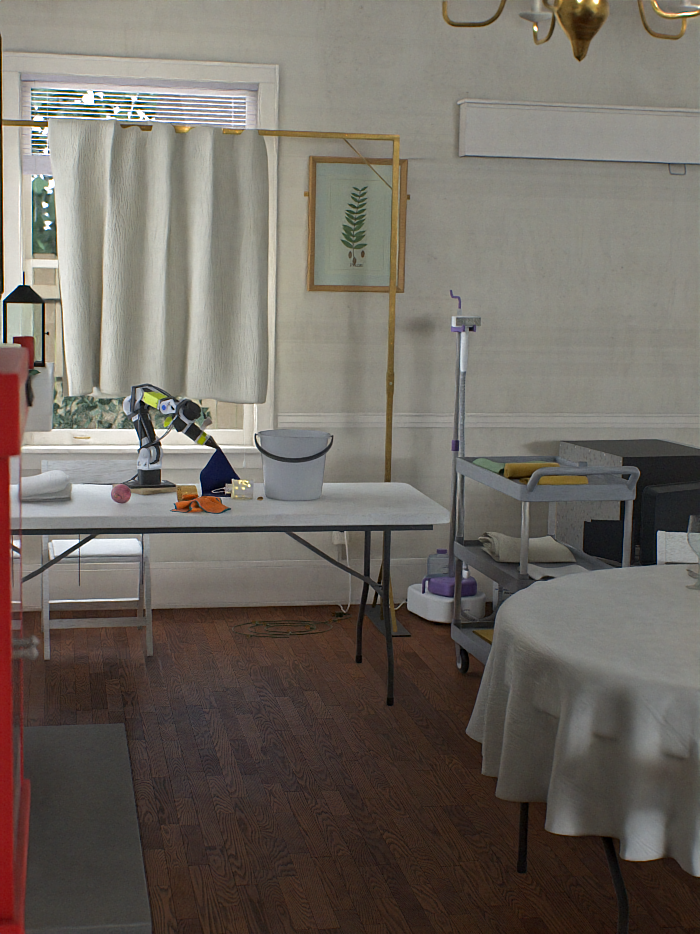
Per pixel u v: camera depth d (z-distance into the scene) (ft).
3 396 5.818
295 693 18.909
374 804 15.098
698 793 10.292
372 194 23.061
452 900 12.861
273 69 22.516
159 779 15.681
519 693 11.584
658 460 21.544
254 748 16.745
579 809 10.985
